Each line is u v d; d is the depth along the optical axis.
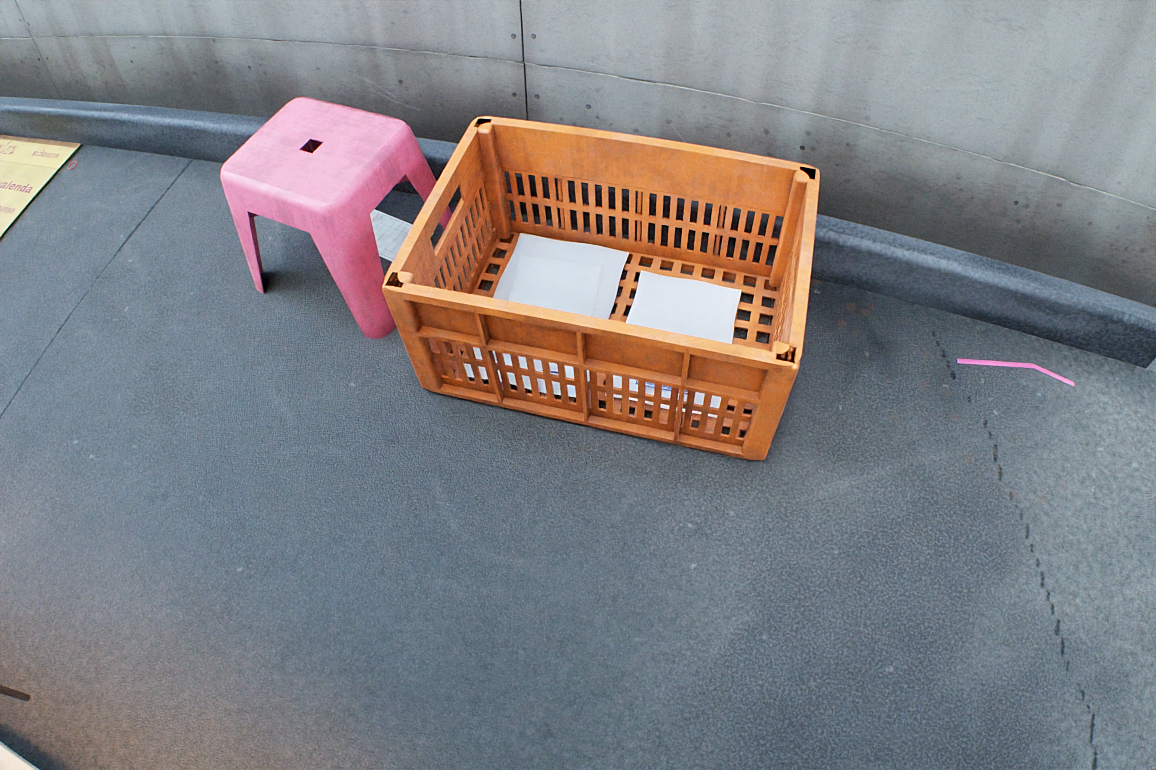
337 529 0.957
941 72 0.862
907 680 0.826
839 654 0.849
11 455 1.027
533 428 1.031
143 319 1.167
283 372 1.095
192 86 1.276
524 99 1.107
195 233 1.272
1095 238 0.953
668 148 0.983
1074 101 0.818
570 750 0.803
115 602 0.899
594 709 0.828
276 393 1.075
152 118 1.329
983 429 1.006
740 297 1.144
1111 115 0.810
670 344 0.811
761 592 0.896
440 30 1.048
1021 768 0.756
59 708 0.816
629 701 0.831
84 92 1.371
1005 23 0.781
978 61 0.832
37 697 0.822
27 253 1.281
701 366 0.852
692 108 1.032
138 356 1.124
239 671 0.853
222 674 0.850
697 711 0.822
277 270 1.210
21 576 0.916
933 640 0.850
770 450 1.001
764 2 0.874
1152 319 0.983
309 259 1.219
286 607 0.899
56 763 0.775
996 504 0.943
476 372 1.000
